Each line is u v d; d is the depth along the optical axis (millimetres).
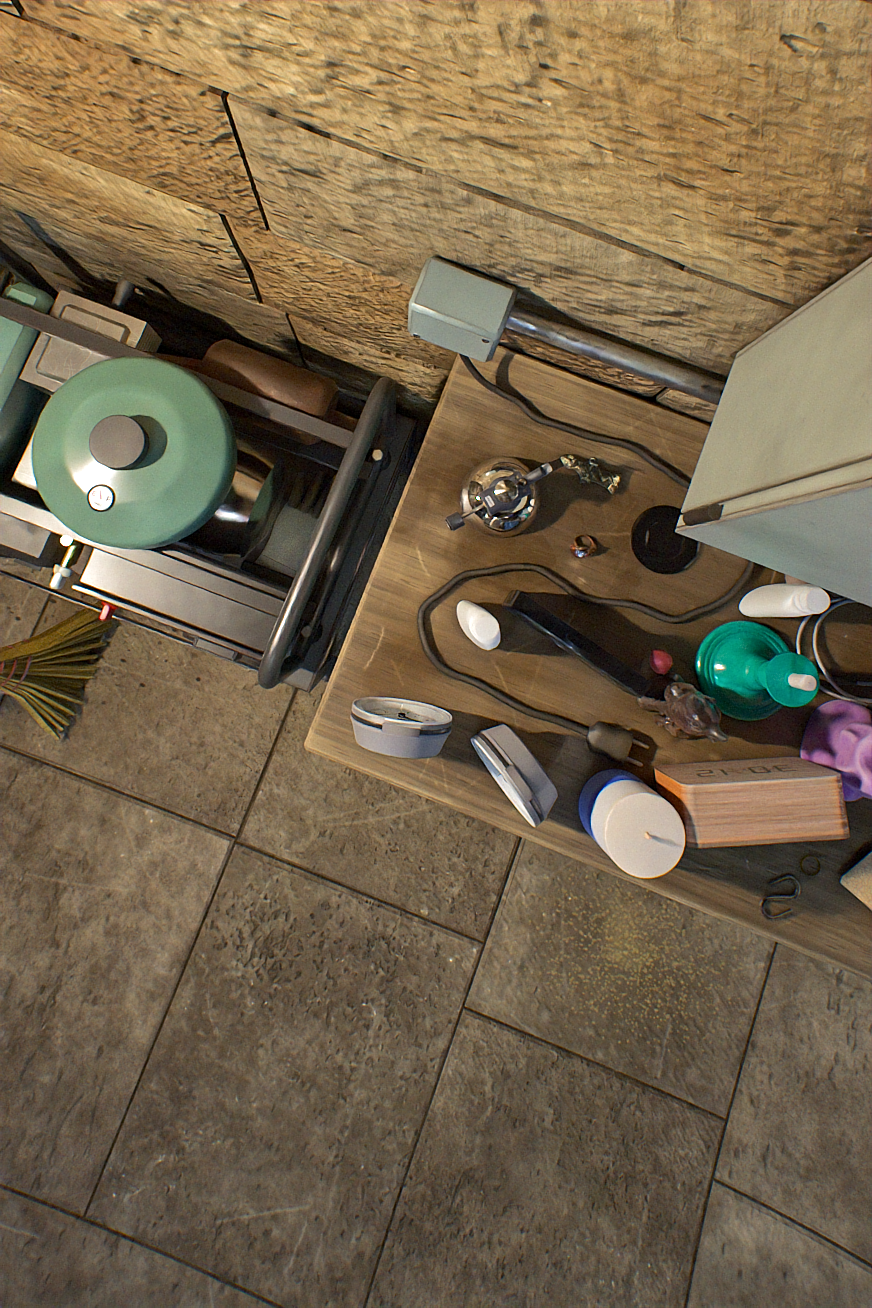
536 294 868
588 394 1037
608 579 1008
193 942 1777
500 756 889
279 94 696
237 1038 1751
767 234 621
